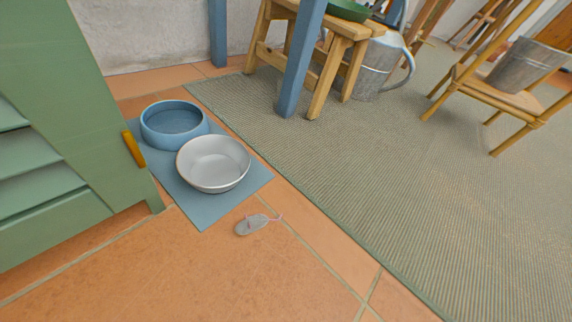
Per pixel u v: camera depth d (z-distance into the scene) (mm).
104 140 170
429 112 718
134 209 319
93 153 170
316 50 673
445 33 2075
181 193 350
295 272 311
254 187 391
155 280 267
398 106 781
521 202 550
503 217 494
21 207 157
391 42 599
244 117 527
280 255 323
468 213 476
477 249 412
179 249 297
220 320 255
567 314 361
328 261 333
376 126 645
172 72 598
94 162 175
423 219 433
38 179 162
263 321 263
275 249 327
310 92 698
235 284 283
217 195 363
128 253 280
